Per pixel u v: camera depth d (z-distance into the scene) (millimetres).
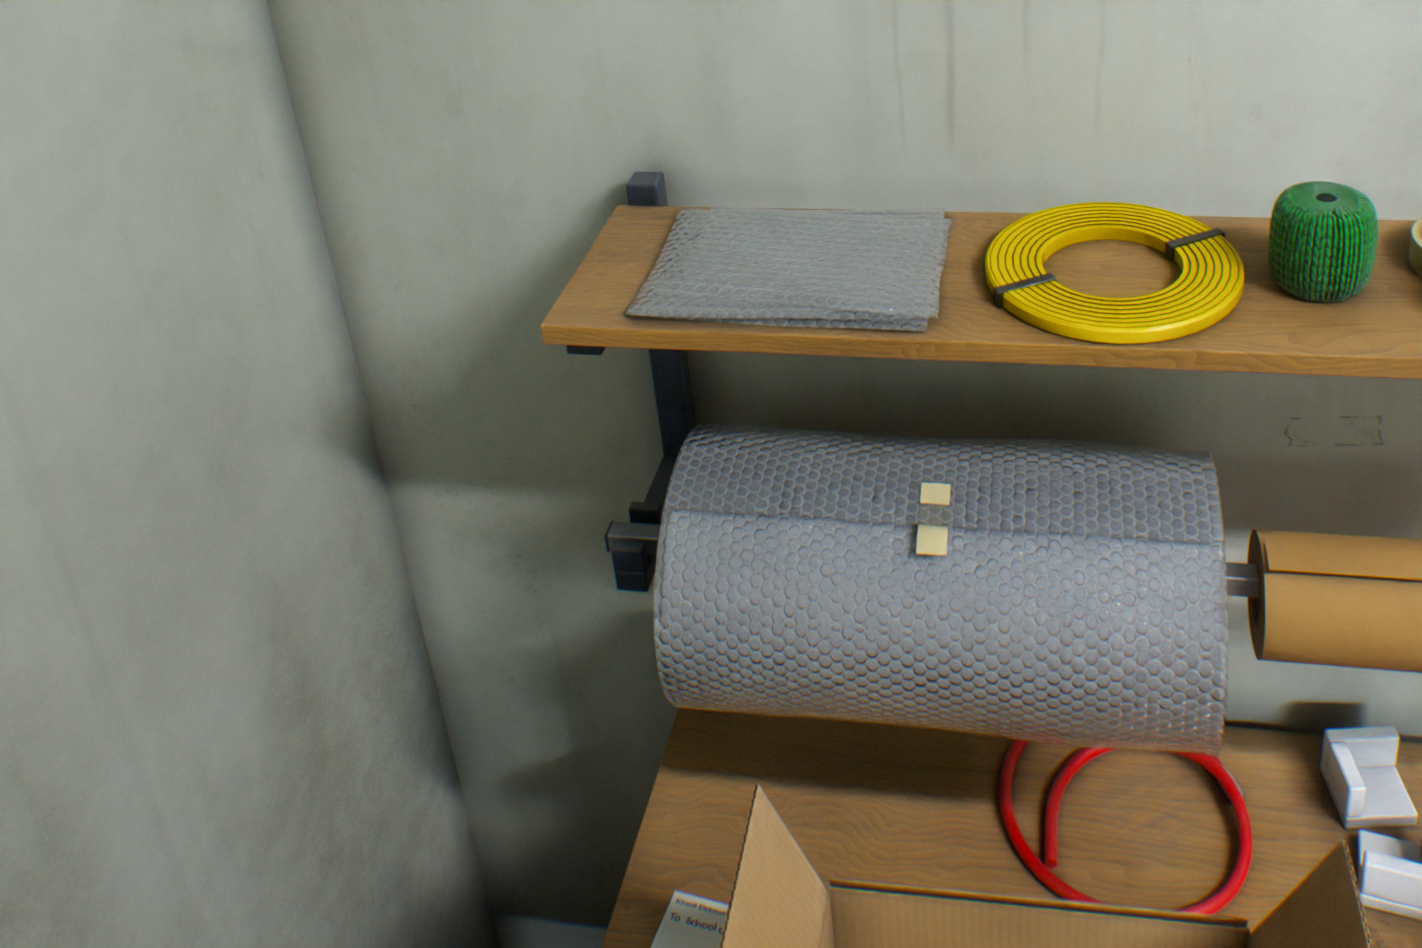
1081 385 1272
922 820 1321
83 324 1025
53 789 998
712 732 1438
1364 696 1366
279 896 1291
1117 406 1274
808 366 1320
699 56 1200
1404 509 1264
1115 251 1080
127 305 1073
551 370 1380
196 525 1161
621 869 1695
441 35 1239
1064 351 966
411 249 1348
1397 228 1080
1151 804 1318
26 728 972
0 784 948
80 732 1026
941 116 1182
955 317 1009
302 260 1321
